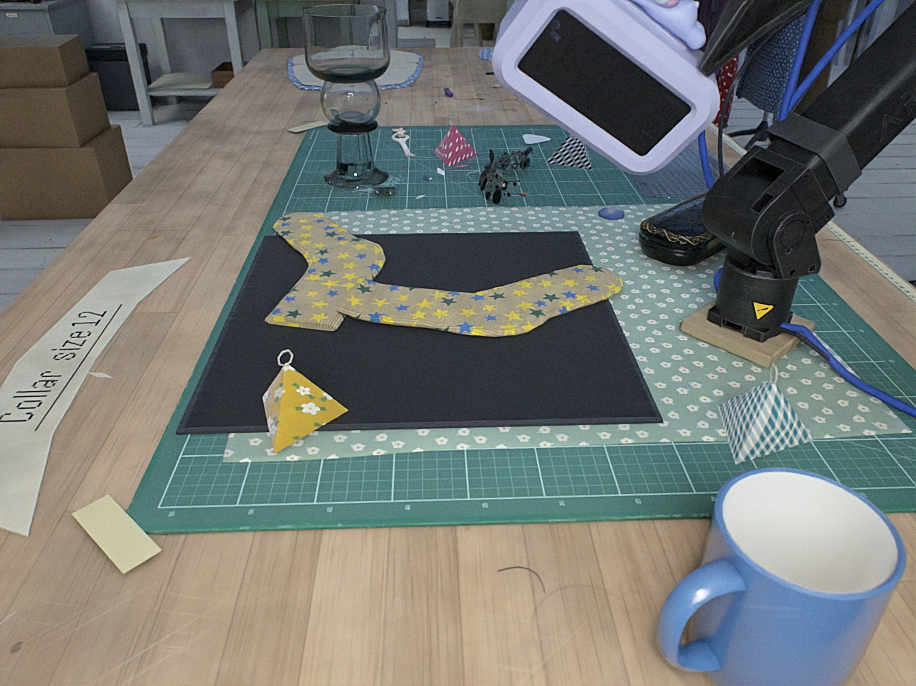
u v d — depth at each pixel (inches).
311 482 19.32
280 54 69.06
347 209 35.64
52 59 116.01
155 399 22.63
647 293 28.34
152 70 194.98
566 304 26.78
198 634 15.53
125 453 20.48
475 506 18.58
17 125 119.87
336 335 25.43
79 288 28.85
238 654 15.13
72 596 16.36
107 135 127.83
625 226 33.93
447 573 16.93
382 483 19.29
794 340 24.62
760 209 22.13
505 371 23.57
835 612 12.13
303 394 20.64
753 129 159.87
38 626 15.69
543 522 18.24
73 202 126.57
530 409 21.86
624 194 37.48
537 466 19.87
